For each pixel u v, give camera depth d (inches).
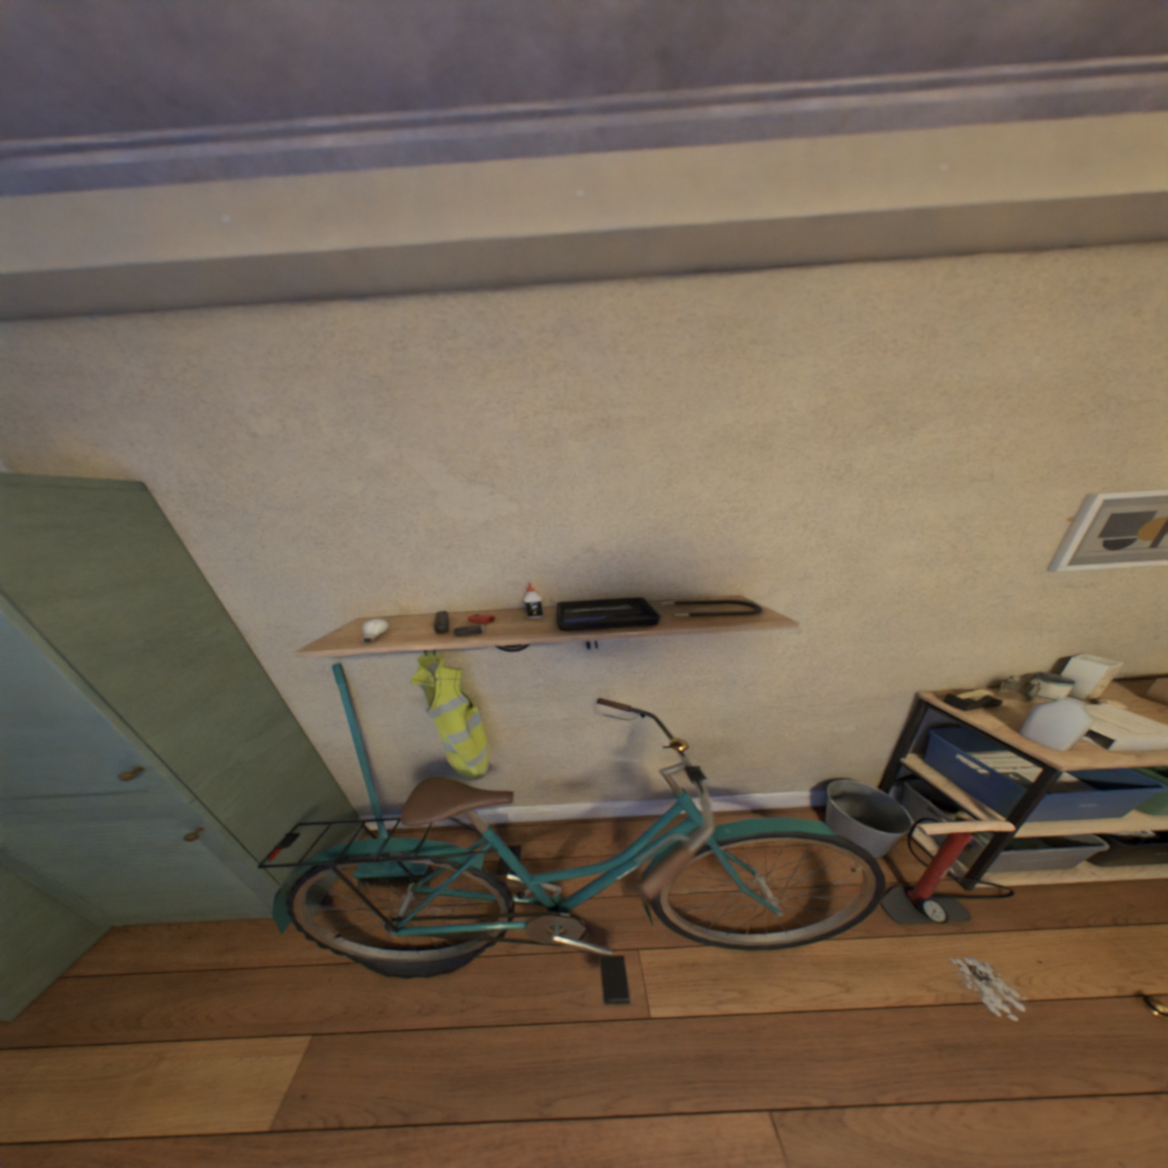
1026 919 40.22
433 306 27.49
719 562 37.66
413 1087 31.07
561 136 21.65
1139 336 29.19
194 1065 33.14
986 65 19.88
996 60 19.68
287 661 42.49
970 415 31.64
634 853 34.85
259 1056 33.45
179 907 42.05
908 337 28.94
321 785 49.39
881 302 27.87
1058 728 34.23
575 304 27.59
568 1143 27.85
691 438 32.10
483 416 31.00
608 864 35.54
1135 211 23.36
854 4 17.05
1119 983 34.70
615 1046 32.70
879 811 50.95
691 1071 30.99
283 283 25.14
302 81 18.68
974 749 48.82
